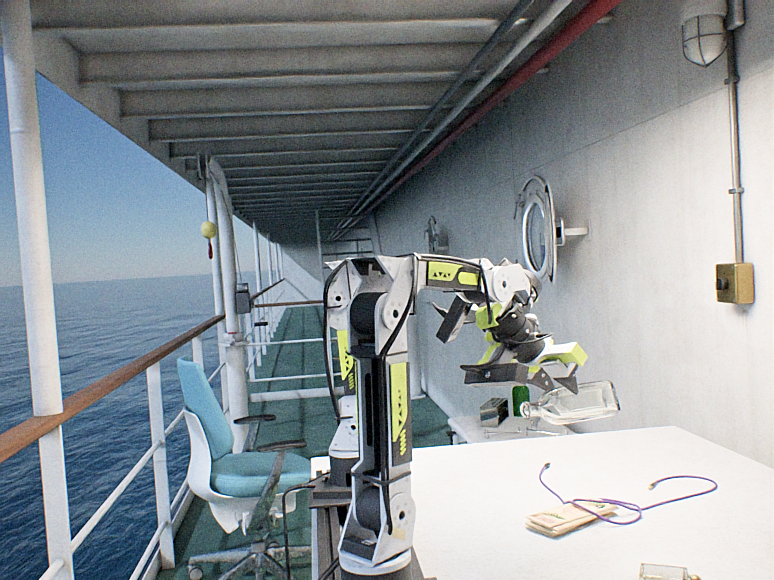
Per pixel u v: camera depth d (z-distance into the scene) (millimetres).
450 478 1654
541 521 1297
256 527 3035
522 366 1081
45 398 2002
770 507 1355
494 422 3385
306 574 3307
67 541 2050
